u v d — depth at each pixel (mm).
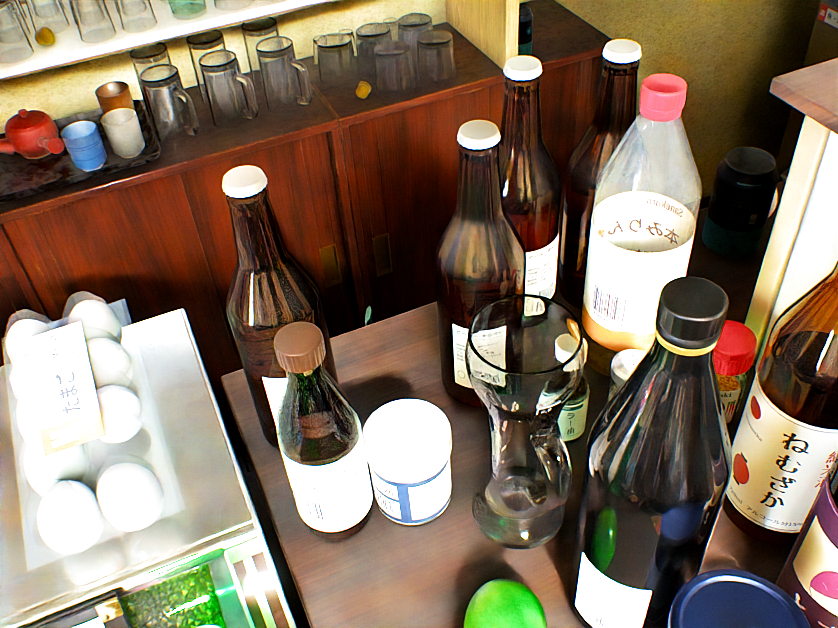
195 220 1687
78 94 1702
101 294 1680
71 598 558
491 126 571
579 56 1792
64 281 1626
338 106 1684
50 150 1509
